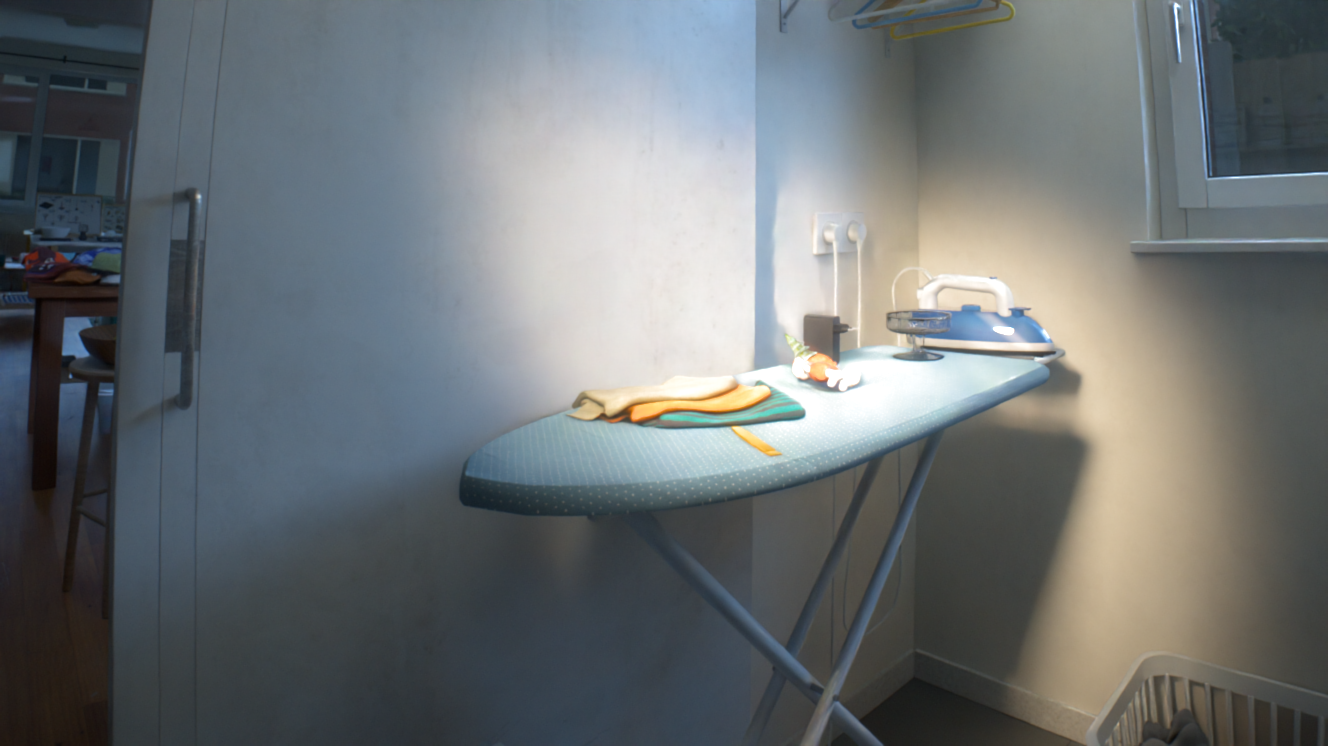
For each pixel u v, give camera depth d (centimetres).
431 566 92.0
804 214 160.9
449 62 104.2
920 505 178.1
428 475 93.9
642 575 114.5
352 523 86.2
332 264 89.7
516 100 110.9
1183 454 140.0
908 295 184.7
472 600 95.0
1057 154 168.5
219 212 81.4
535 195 111.1
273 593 78.5
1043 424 161.0
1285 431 128.2
